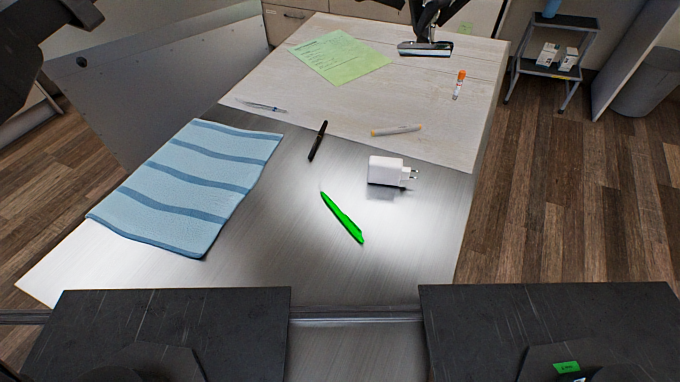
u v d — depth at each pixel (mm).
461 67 923
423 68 929
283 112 823
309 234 598
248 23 1101
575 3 2046
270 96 876
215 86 1179
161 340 466
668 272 1440
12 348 1364
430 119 786
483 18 1904
